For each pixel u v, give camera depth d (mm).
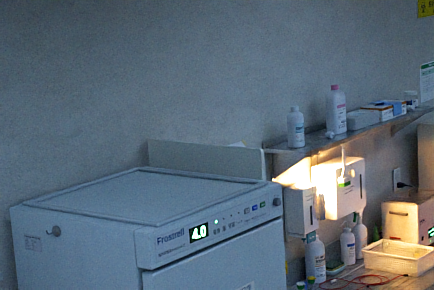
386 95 4855
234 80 3881
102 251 2684
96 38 3274
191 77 3673
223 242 2816
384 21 4783
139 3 3423
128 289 2644
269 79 4067
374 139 4794
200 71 3712
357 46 4601
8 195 3030
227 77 3845
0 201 3007
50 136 3147
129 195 2977
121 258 2638
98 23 3276
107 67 3324
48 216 2809
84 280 2760
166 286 2620
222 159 3260
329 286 4244
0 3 2950
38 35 3076
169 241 2616
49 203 2946
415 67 5073
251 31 3944
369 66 4702
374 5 4696
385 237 4702
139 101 3461
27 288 2947
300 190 4130
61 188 3201
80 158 3258
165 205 2825
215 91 3792
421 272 4313
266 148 4048
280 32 4103
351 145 4626
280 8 4090
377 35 4740
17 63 3019
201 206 2745
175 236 2633
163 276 2608
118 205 2863
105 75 3319
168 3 3541
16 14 3001
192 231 2687
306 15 4246
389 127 4903
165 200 2884
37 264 2890
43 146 3127
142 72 3462
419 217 4578
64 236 2780
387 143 4900
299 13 4203
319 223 4456
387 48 4827
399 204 4613
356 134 4221
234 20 3852
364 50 4654
